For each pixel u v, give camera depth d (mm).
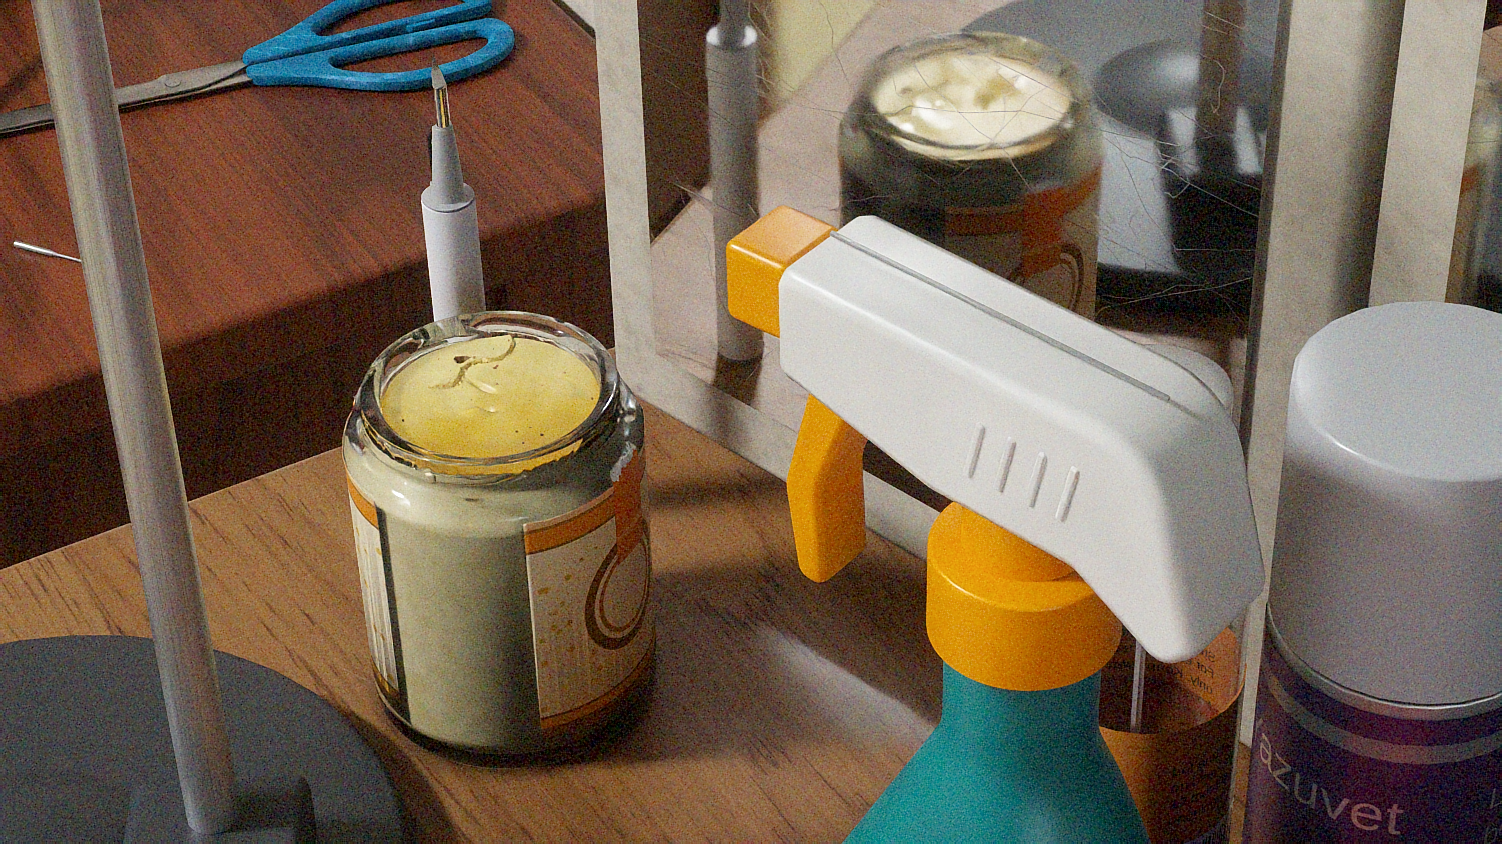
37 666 743
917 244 505
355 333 921
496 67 1003
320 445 978
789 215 517
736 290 515
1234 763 628
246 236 929
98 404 885
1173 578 476
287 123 979
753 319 516
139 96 986
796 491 534
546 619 701
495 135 970
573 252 948
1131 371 481
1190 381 481
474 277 753
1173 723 658
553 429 695
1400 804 545
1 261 921
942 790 536
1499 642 524
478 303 758
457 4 1035
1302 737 548
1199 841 629
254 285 908
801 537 539
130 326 589
